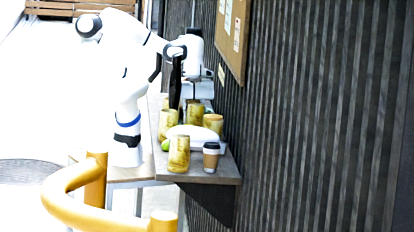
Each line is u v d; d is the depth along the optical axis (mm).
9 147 7386
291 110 2653
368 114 1842
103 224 2741
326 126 2205
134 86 4124
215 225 4329
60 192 2924
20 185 6440
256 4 3458
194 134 3690
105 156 3329
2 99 9056
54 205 2864
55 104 8984
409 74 1592
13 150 7304
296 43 2637
